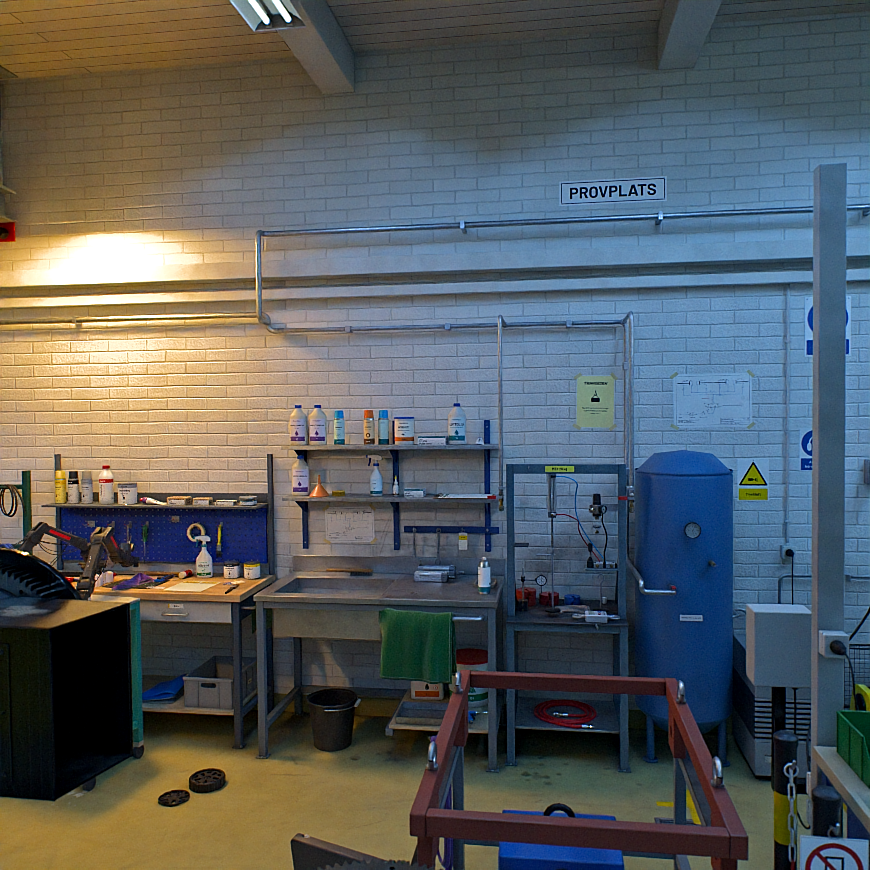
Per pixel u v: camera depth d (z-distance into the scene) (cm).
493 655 397.9
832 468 241.0
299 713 476.3
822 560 242.2
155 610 435.6
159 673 495.0
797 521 435.1
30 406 502.5
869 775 213.7
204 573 469.3
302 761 413.2
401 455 467.4
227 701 434.8
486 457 451.7
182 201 482.9
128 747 190.6
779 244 419.8
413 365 464.6
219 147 478.3
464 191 456.9
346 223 467.9
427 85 458.2
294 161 471.5
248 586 445.8
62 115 492.9
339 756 418.8
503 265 442.0
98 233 491.8
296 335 474.7
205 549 470.9
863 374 427.7
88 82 489.7
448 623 391.7
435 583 439.8
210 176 479.7
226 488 484.4
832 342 239.8
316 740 427.4
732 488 402.7
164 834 342.6
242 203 477.2
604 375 448.2
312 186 470.3
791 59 428.1
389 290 458.2
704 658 392.5
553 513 407.3
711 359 439.3
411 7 413.3
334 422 456.7
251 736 445.9
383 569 469.5
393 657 394.8
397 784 386.6
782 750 217.0
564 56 446.0
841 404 240.0
